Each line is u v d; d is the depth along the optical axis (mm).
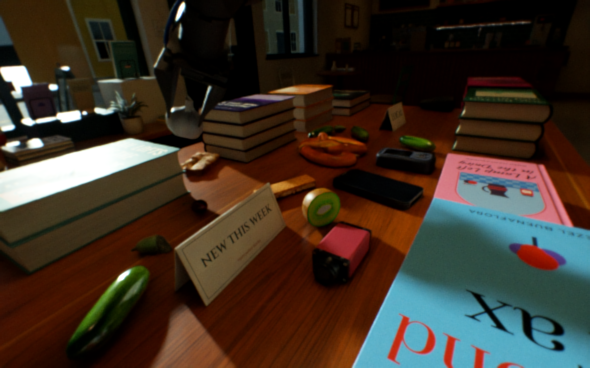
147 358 237
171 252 363
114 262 350
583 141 3001
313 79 4721
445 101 1044
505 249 206
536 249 205
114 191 407
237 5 344
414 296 170
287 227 405
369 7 6196
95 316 243
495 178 403
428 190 493
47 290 311
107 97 1945
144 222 432
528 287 173
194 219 434
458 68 4071
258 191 368
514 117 591
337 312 271
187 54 362
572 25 4859
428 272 188
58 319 276
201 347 244
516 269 187
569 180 508
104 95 1953
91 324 236
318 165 618
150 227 418
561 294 168
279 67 3654
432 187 503
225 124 630
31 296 304
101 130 1743
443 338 145
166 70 361
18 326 270
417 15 5910
